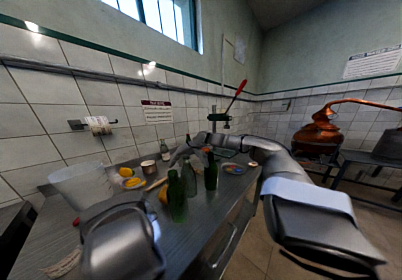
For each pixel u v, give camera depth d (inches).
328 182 57.52
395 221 36.50
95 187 14.65
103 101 20.56
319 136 42.89
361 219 37.67
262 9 49.90
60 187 12.00
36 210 17.67
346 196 4.77
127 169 21.98
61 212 14.75
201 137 13.74
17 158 15.42
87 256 3.20
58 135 17.60
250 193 52.25
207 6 32.61
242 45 50.37
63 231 12.18
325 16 49.05
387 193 48.42
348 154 43.55
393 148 34.49
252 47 58.26
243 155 31.70
